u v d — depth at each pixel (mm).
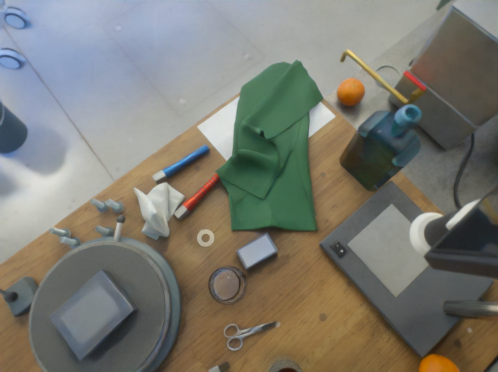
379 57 815
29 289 577
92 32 1870
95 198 658
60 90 1748
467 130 640
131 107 1705
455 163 721
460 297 566
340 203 645
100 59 1808
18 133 1594
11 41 1862
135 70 1779
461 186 703
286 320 579
